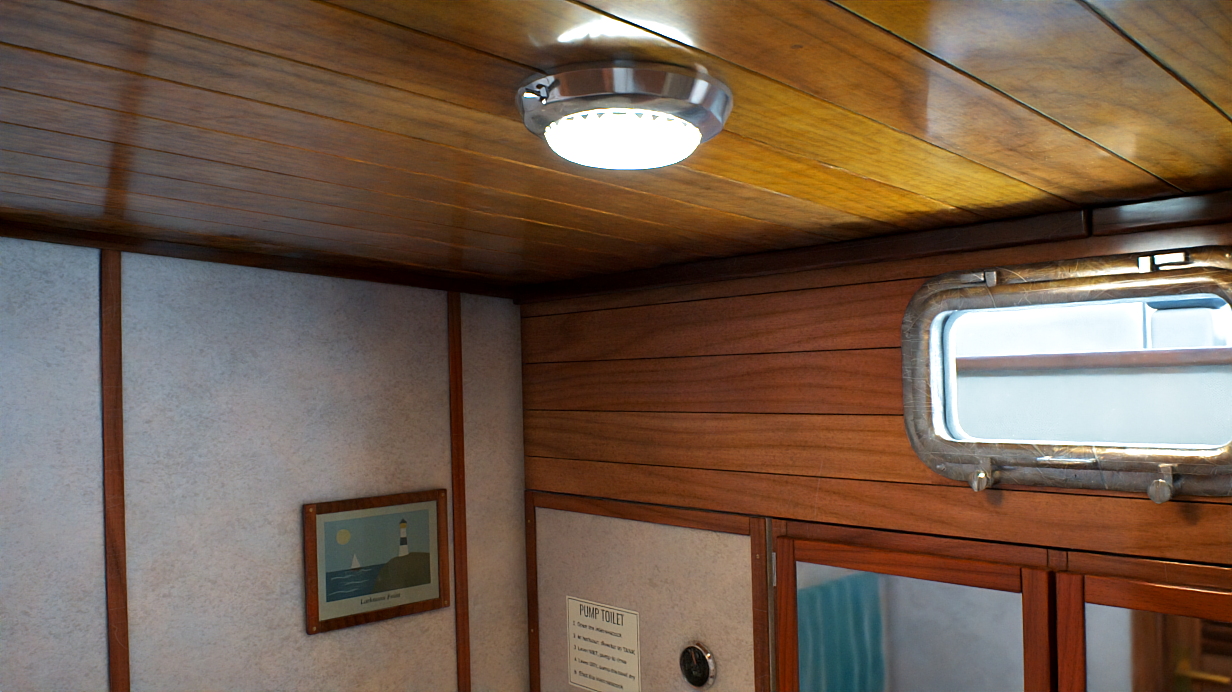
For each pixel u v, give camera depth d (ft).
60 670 4.590
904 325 4.379
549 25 2.138
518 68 2.410
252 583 5.254
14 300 4.531
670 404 5.509
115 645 4.751
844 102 2.600
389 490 5.844
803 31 2.132
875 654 4.460
